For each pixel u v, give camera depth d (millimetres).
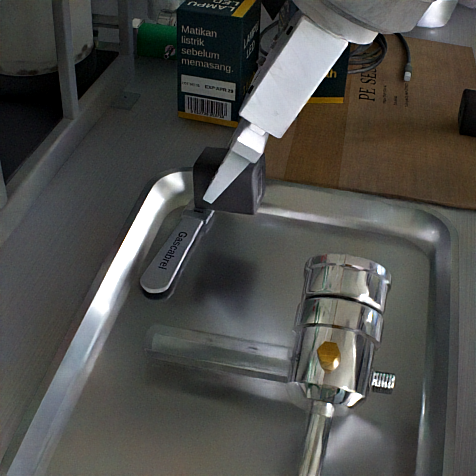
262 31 848
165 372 465
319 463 358
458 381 465
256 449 423
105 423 433
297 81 442
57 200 598
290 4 648
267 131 469
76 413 438
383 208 575
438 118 712
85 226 574
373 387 428
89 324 476
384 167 642
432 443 420
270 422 438
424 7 401
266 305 514
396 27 402
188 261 546
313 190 582
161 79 759
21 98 660
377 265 385
